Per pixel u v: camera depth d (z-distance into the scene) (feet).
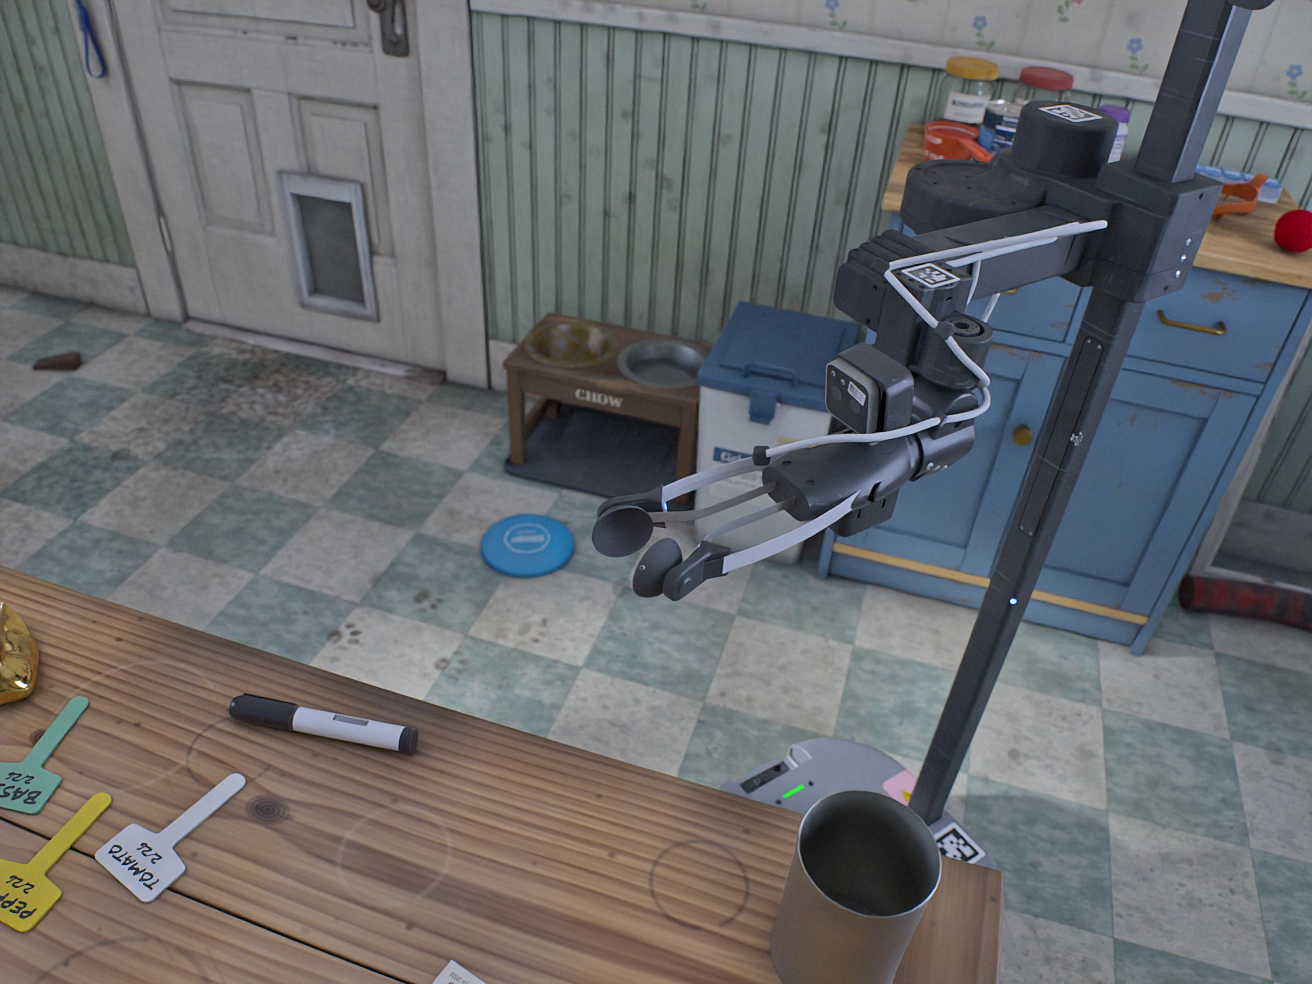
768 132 6.106
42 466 6.893
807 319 6.371
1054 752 5.306
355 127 7.048
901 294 2.117
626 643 5.816
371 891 1.892
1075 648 5.961
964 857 4.173
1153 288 2.595
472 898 1.893
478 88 6.530
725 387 5.715
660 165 6.457
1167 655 5.946
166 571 6.093
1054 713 5.532
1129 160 2.608
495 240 7.192
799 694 5.563
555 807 2.072
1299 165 5.251
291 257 7.884
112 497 6.654
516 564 6.225
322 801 2.049
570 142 6.556
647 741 5.244
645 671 5.646
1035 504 3.193
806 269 6.567
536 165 6.739
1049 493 3.128
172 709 2.219
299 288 8.050
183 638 2.397
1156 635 6.085
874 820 1.756
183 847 1.940
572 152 6.594
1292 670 5.885
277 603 5.924
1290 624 6.176
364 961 1.778
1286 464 6.283
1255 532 6.606
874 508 2.222
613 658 5.714
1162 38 5.139
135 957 1.750
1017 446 5.357
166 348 8.313
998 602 3.475
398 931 1.829
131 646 2.365
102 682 2.268
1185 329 4.685
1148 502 5.328
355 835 1.989
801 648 5.855
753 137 6.154
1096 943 4.412
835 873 1.883
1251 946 4.413
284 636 5.709
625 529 2.019
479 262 7.309
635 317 7.208
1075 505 5.485
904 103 5.748
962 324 2.152
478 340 7.739
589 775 2.142
